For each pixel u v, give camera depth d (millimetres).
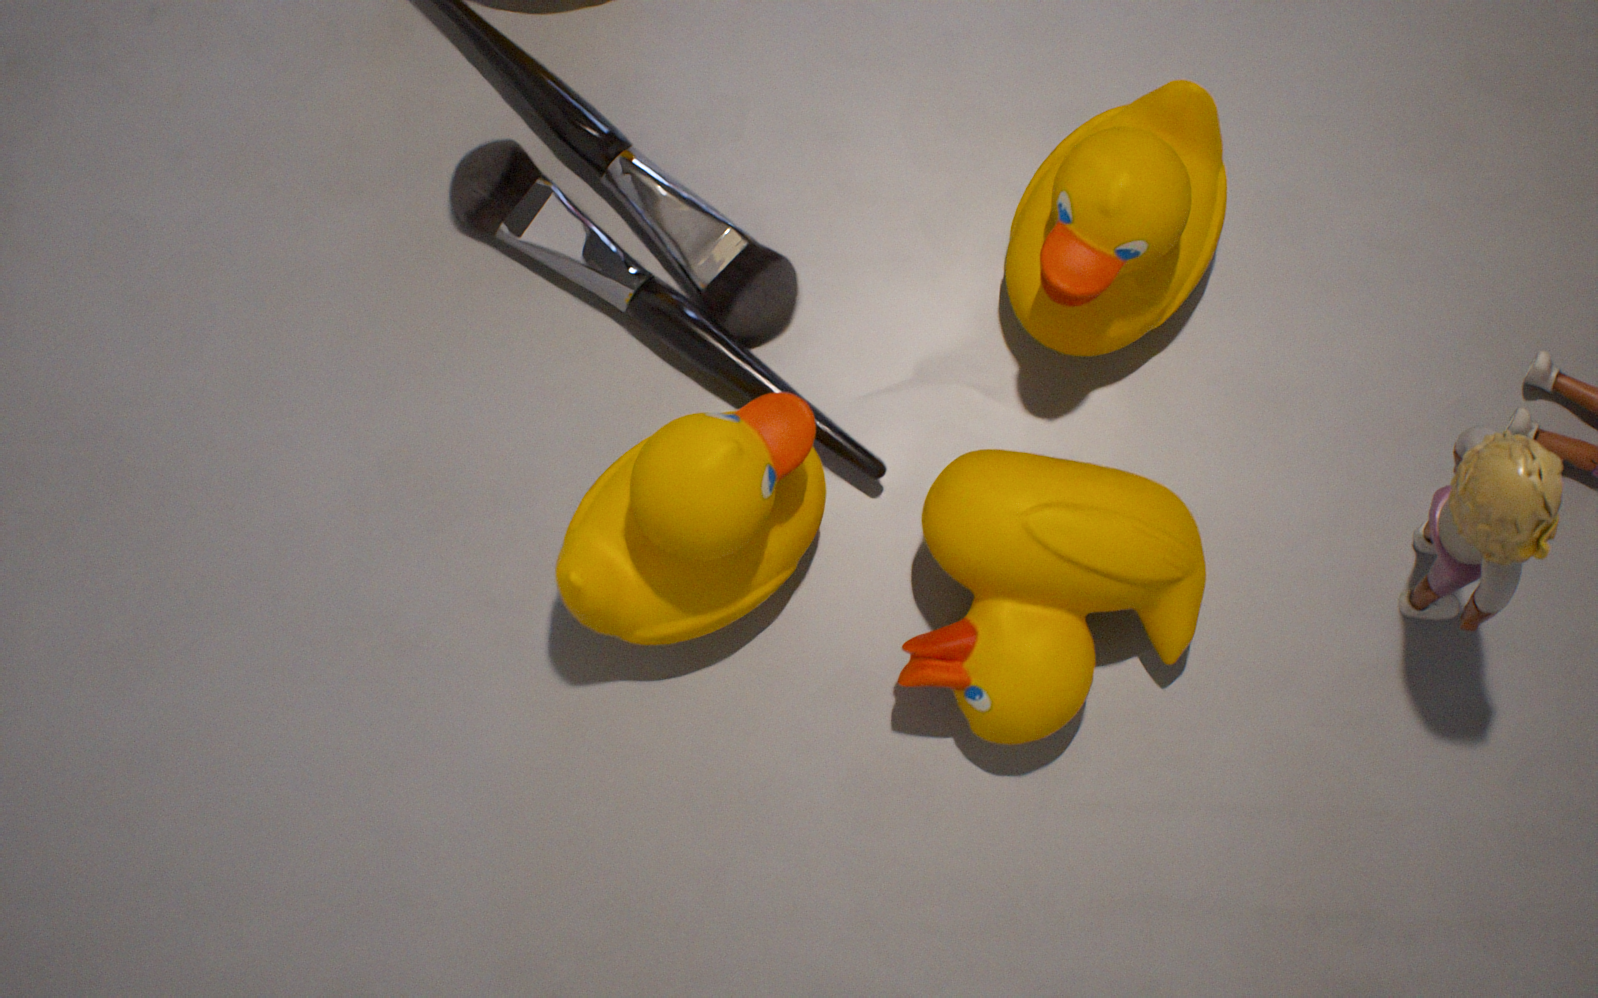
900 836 856
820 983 846
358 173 905
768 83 910
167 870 856
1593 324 889
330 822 859
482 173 891
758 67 912
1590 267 893
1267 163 902
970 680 830
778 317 881
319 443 886
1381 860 852
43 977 849
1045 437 883
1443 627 868
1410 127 905
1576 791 856
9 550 879
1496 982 843
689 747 863
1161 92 857
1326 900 850
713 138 906
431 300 896
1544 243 895
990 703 829
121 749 865
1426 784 857
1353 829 854
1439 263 894
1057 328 857
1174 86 853
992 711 830
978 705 832
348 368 891
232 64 915
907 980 846
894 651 869
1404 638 867
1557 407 883
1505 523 747
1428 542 863
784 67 912
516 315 894
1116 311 852
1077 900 851
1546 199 899
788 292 883
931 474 881
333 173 906
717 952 849
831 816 858
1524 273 893
